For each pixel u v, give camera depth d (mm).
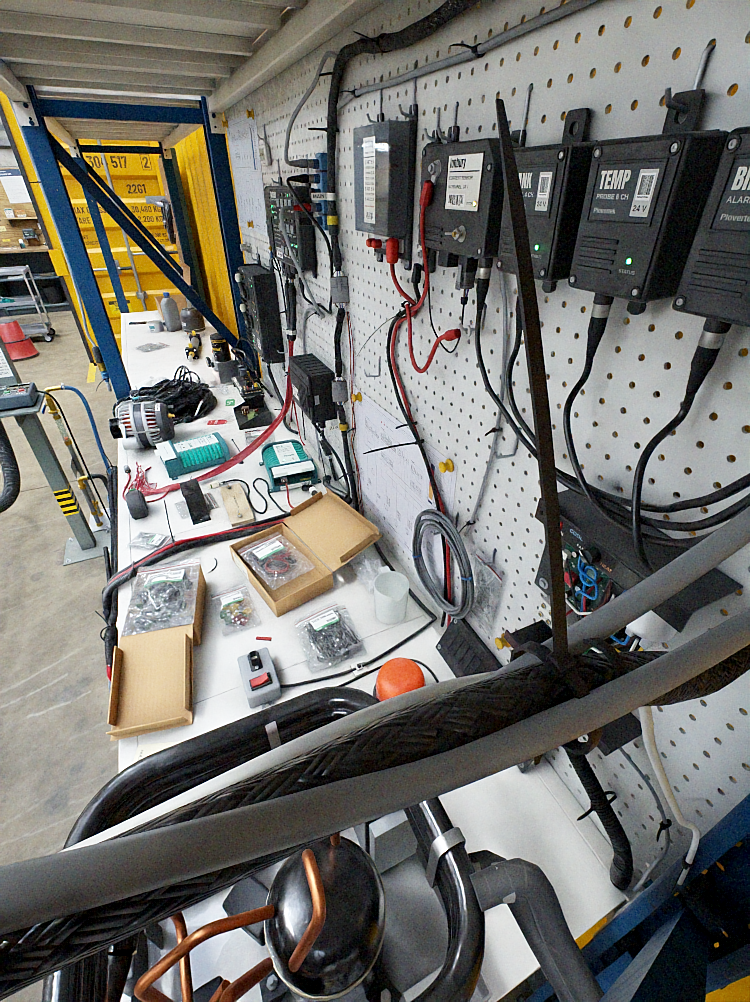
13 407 1911
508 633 583
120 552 1086
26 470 3336
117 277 3303
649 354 393
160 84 1309
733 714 404
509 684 108
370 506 1143
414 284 667
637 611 126
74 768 1632
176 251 4511
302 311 1265
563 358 479
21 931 66
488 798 650
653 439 360
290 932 383
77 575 2439
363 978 393
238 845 72
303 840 78
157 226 4417
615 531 422
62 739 1718
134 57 1022
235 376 2150
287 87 972
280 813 77
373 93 680
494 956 517
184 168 3407
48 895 61
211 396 1776
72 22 862
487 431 629
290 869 418
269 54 910
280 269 1288
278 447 1386
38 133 1361
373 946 391
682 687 143
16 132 3739
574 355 465
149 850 68
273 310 1479
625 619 125
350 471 1183
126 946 365
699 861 403
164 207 3526
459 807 641
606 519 395
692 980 246
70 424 3975
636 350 403
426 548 900
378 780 85
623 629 490
